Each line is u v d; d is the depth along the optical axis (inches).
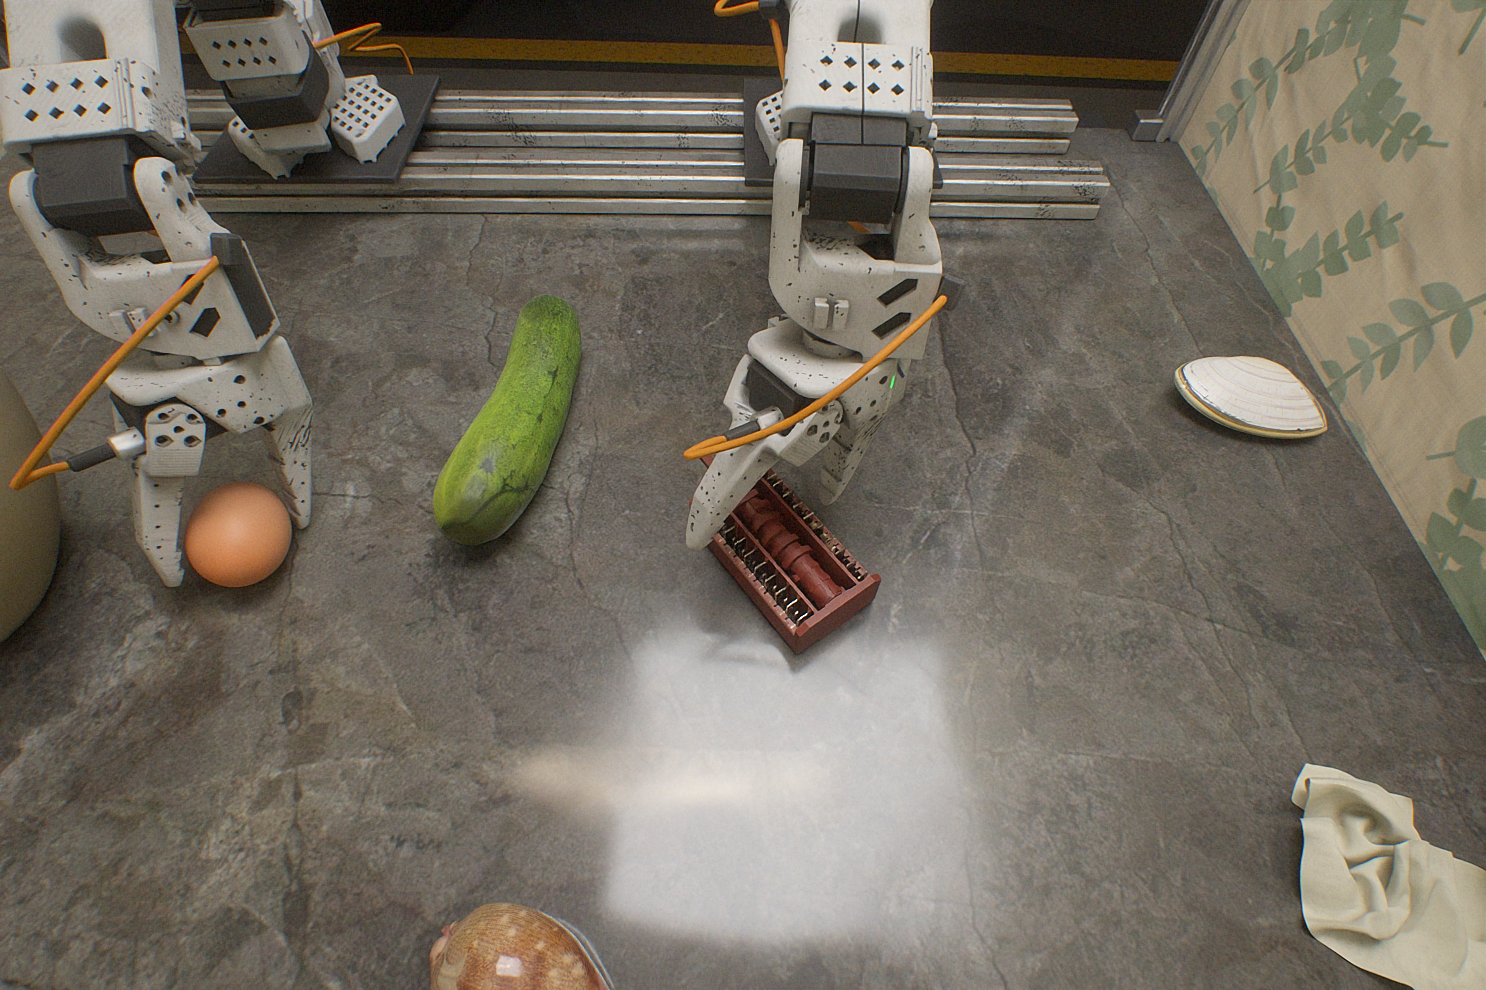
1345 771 12.83
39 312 18.38
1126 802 12.47
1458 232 14.58
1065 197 21.09
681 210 21.00
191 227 11.07
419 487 15.70
